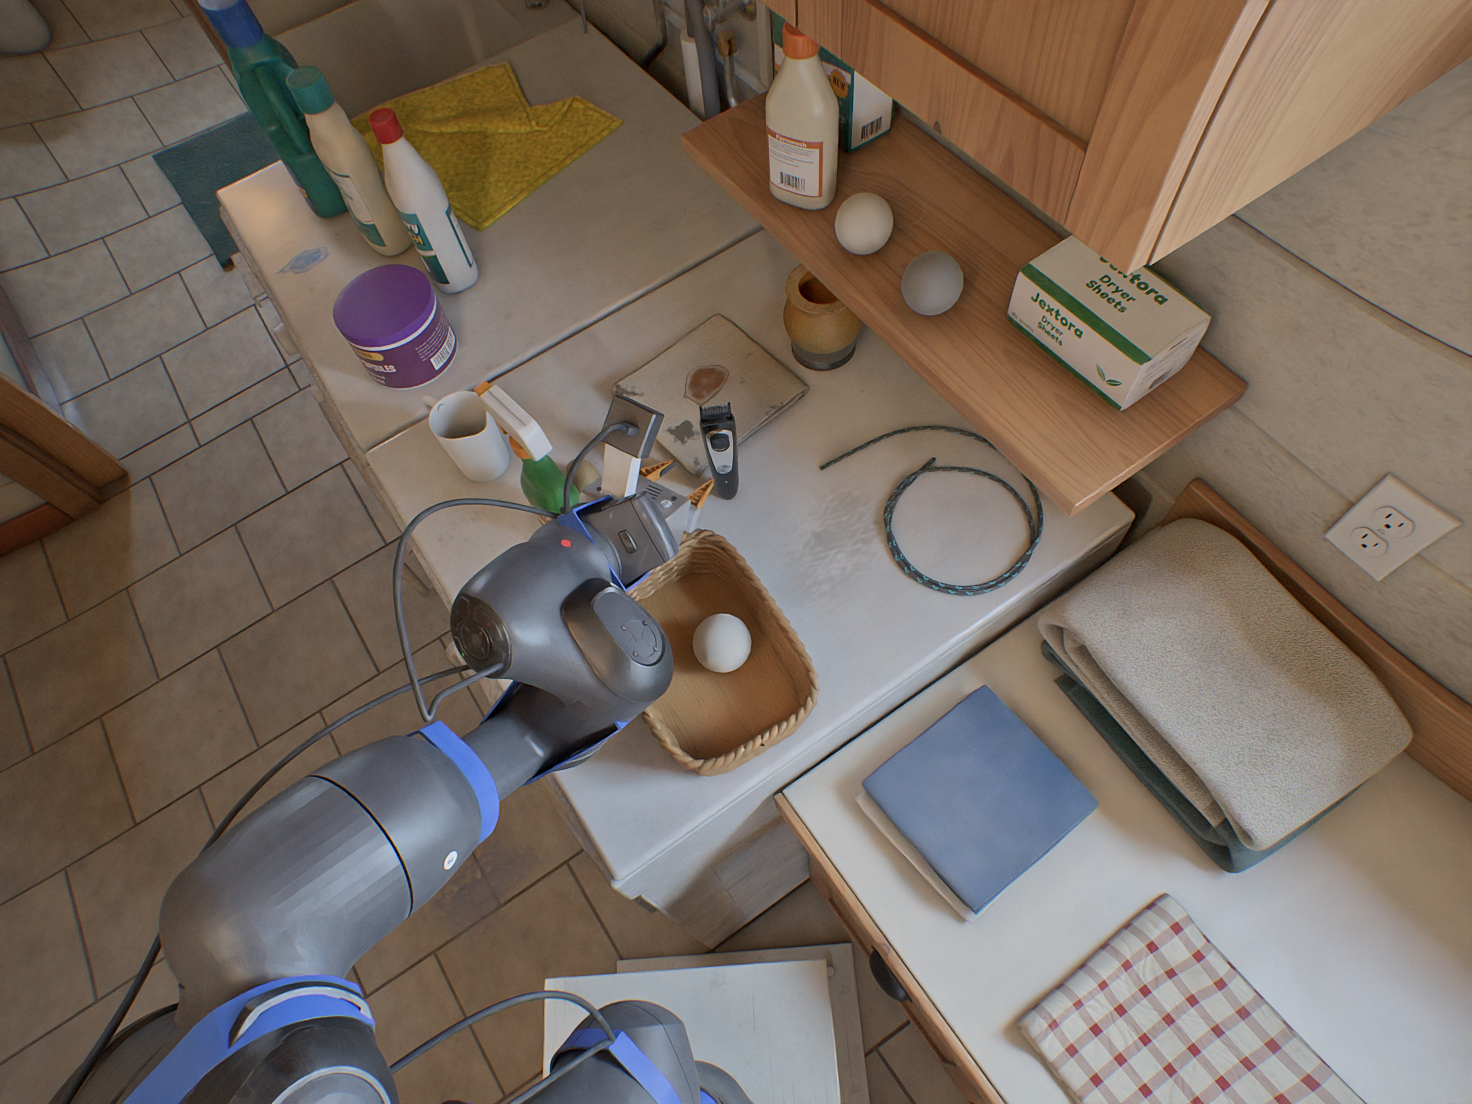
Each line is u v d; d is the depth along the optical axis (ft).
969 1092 4.631
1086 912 3.033
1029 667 3.449
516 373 4.004
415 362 3.884
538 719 2.427
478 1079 5.612
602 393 3.907
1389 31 1.602
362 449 3.917
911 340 3.147
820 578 3.396
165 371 8.720
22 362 8.533
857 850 3.198
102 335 9.037
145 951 6.165
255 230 4.632
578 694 2.273
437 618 7.165
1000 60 1.731
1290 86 1.535
